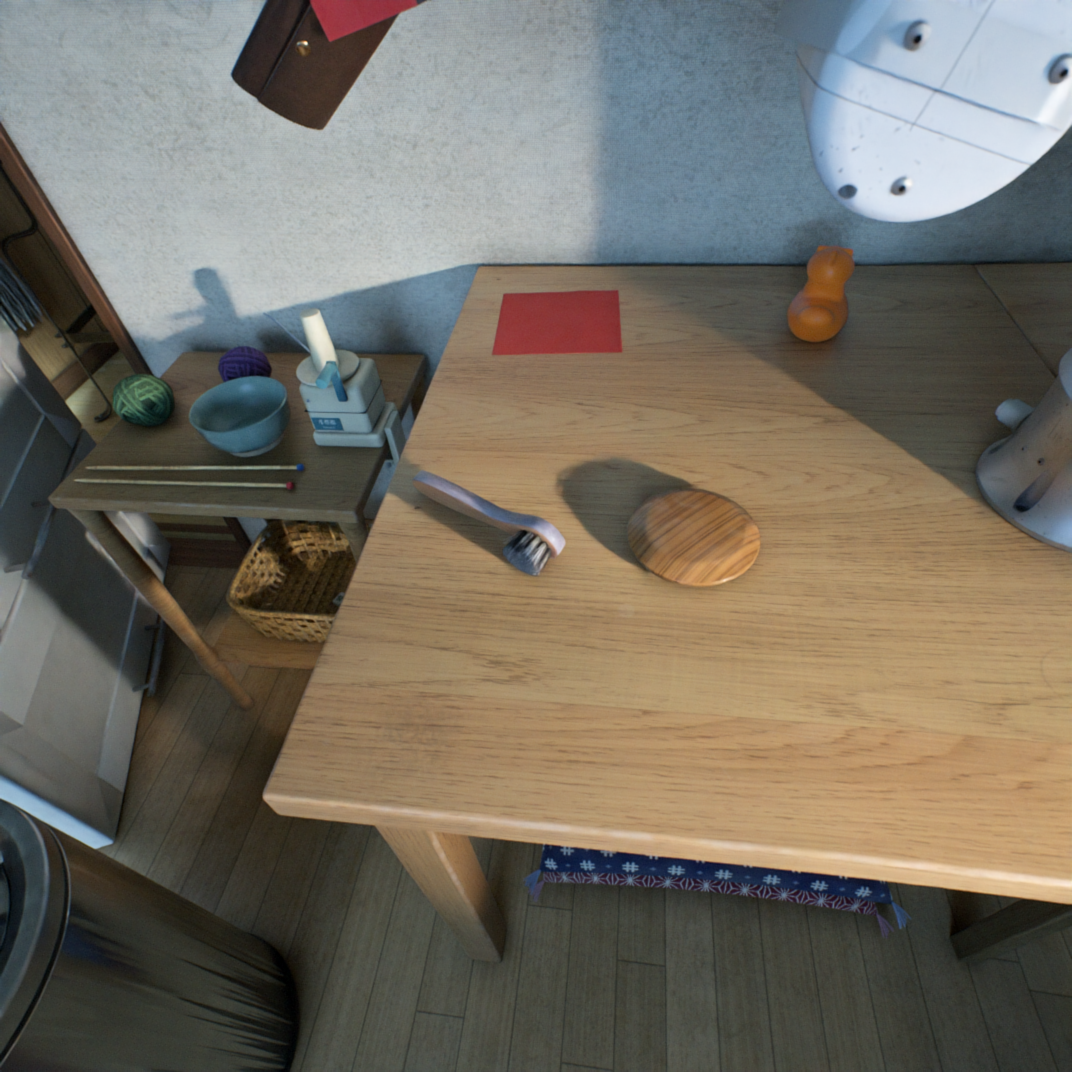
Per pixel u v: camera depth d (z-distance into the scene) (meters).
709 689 0.456
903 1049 0.904
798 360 0.728
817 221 0.858
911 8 0.221
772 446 0.630
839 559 0.529
